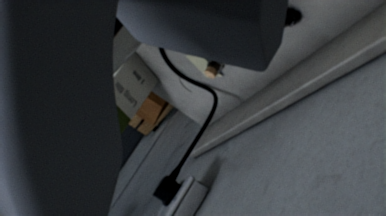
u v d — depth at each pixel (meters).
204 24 0.167
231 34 0.163
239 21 0.155
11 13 0.081
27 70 0.087
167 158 1.568
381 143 0.375
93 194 0.116
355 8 0.555
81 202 0.114
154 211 1.143
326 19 0.596
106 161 0.114
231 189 0.671
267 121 0.726
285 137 0.600
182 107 1.088
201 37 0.176
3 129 0.090
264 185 0.559
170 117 2.601
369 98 0.448
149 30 0.192
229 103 0.941
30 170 0.097
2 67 0.084
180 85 0.994
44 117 0.094
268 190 0.536
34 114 0.092
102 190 0.118
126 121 0.985
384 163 0.353
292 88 0.643
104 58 0.100
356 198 0.358
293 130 0.589
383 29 0.474
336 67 0.537
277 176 0.538
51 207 0.107
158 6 0.174
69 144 0.102
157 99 2.020
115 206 2.214
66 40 0.091
